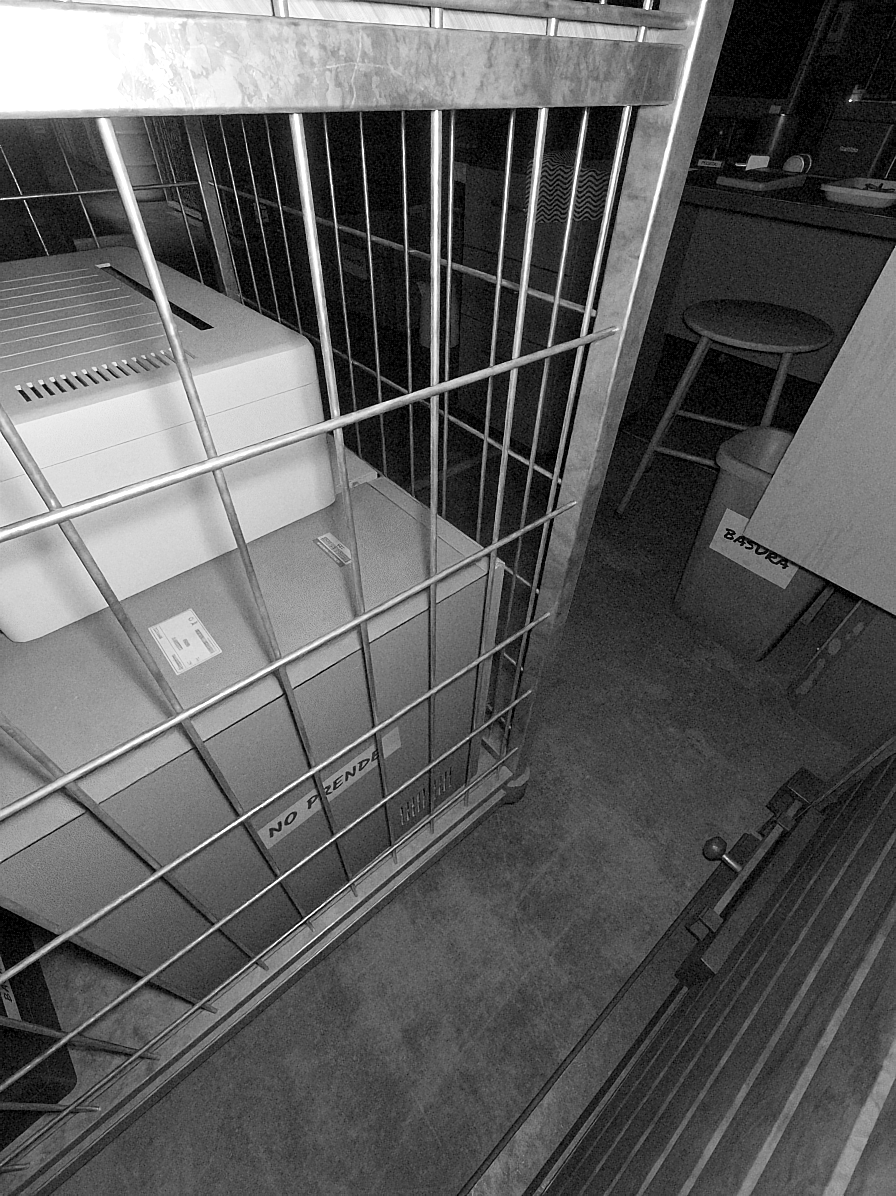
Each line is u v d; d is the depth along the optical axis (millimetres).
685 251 1546
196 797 380
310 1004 728
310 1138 637
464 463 1716
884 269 550
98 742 350
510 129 335
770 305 1286
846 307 1327
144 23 132
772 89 1175
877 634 889
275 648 300
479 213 1423
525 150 1256
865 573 693
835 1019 314
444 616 467
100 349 408
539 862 864
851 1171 218
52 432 340
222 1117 649
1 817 240
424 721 560
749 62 1185
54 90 129
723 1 236
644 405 1897
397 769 583
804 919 494
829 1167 223
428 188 2865
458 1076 679
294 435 227
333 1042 700
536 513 1540
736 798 947
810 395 2145
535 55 199
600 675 1133
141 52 134
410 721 538
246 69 149
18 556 366
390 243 474
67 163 608
